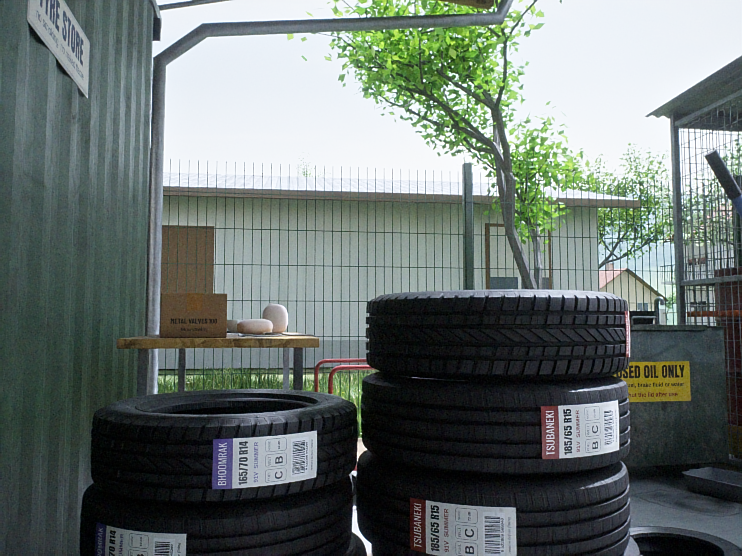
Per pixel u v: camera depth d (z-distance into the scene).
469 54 6.929
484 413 1.221
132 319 2.724
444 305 1.282
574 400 1.238
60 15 1.692
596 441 1.253
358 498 1.426
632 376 3.202
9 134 1.377
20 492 1.486
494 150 8.641
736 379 3.536
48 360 1.673
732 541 2.376
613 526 1.262
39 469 1.581
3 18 1.357
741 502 2.860
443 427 1.246
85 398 1.988
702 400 3.261
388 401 1.352
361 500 1.399
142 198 2.942
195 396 1.618
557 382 1.273
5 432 1.366
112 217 2.347
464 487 1.216
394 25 3.700
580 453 1.233
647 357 3.225
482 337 1.248
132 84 2.633
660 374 3.230
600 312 1.309
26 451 1.509
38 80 1.565
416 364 1.313
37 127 1.560
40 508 1.627
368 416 1.413
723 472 3.162
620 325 1.370
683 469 3.358
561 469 1.220
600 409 1.266
